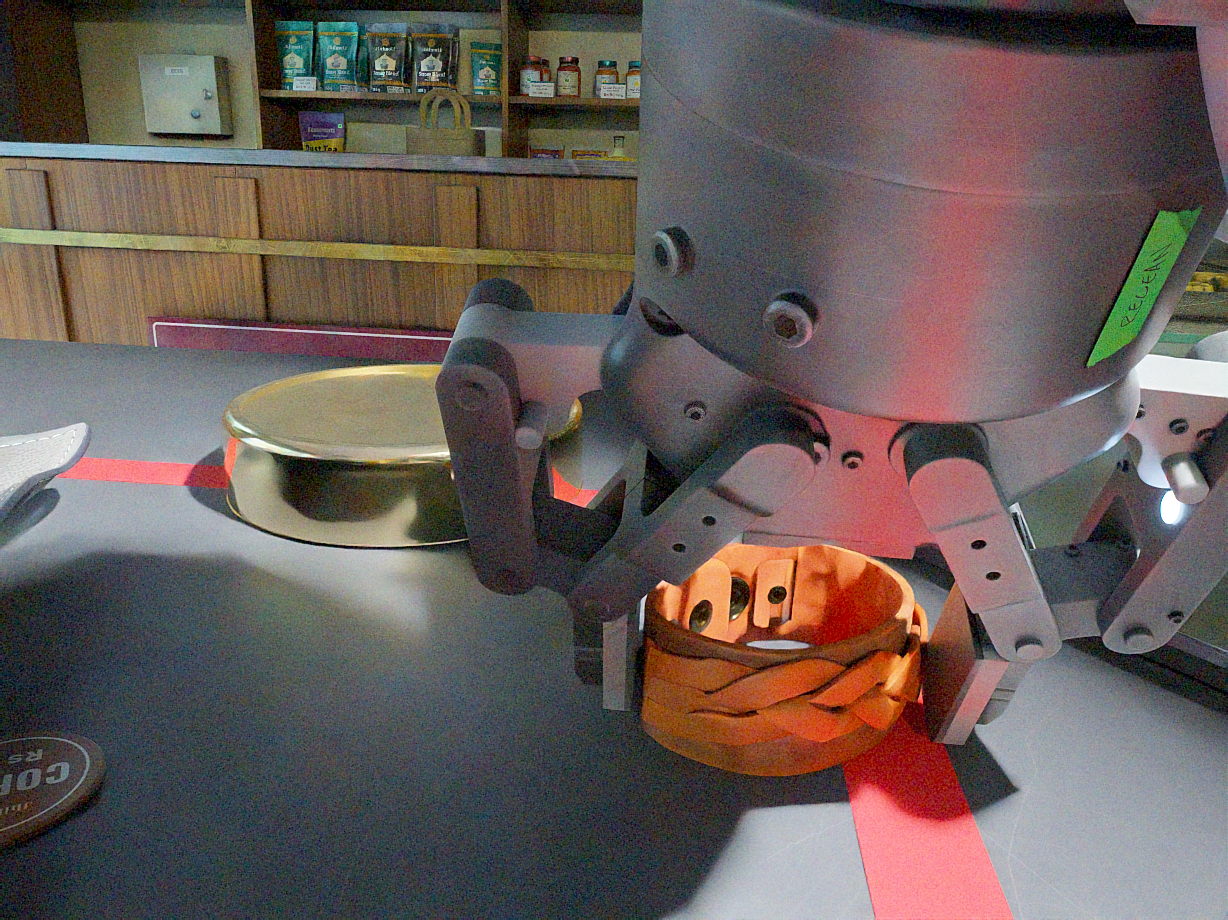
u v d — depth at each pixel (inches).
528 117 116.27
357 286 29.64
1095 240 3.65
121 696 8.76
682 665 7.78
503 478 6.34
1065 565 7.16
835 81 3.41
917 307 3.88
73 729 8.24
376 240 29.13
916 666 8.16
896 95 3.33
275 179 28.95
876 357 4.10
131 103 121.73
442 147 102.86
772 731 7.63
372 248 29.00
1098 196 3.50
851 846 7.12
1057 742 8.52
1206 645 9.13
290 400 14.46
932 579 11.86
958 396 4.17
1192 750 8.47
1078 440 5.62
